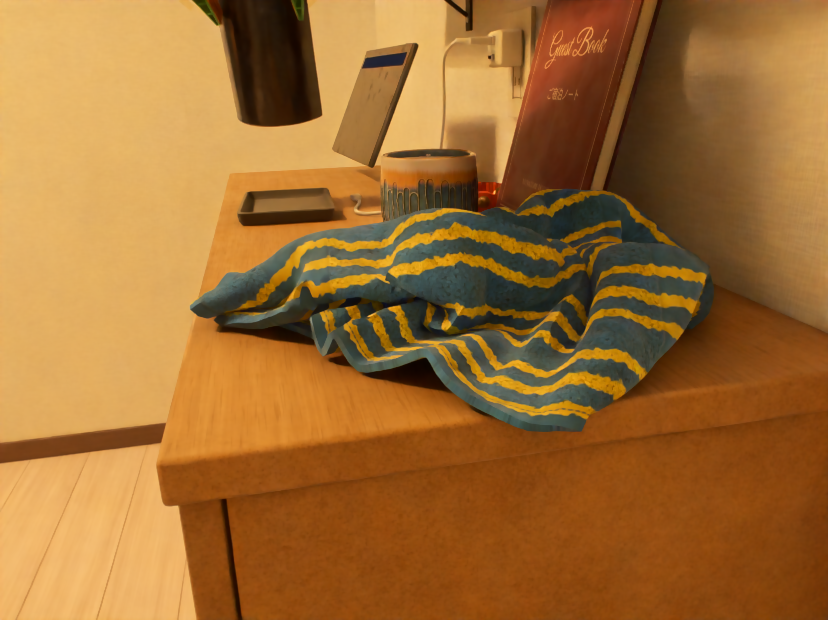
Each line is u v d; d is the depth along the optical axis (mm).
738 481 349
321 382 335
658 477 337
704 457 339
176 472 271
